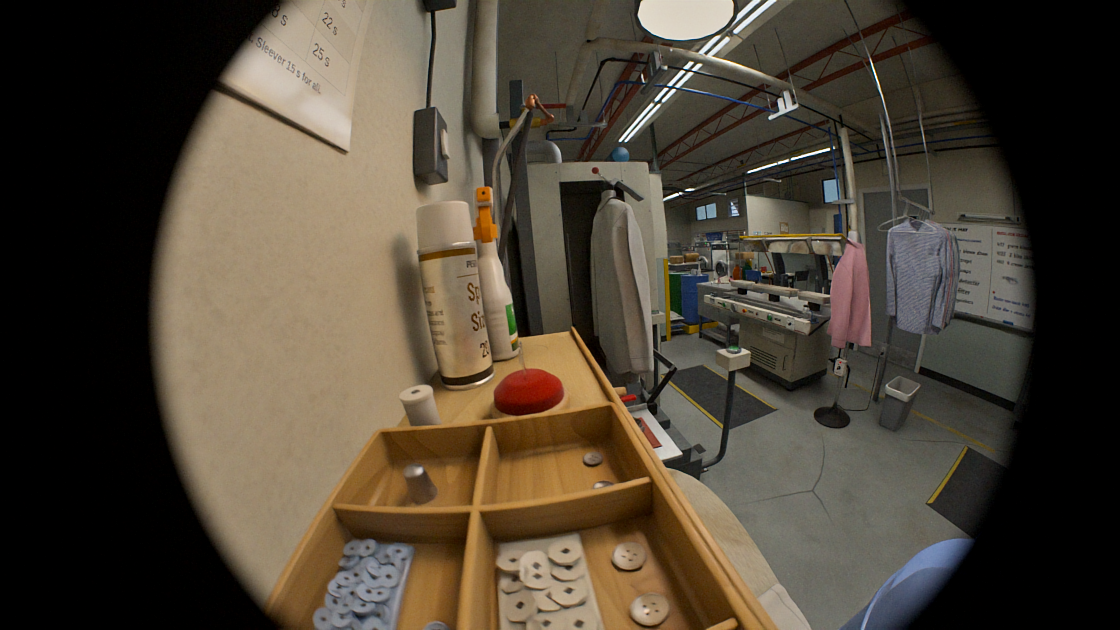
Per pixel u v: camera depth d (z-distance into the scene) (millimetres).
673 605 74
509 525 109
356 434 157
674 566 92
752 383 2628
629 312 1067
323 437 121
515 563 93
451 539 105
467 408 253
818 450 1517
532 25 1466
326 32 86
